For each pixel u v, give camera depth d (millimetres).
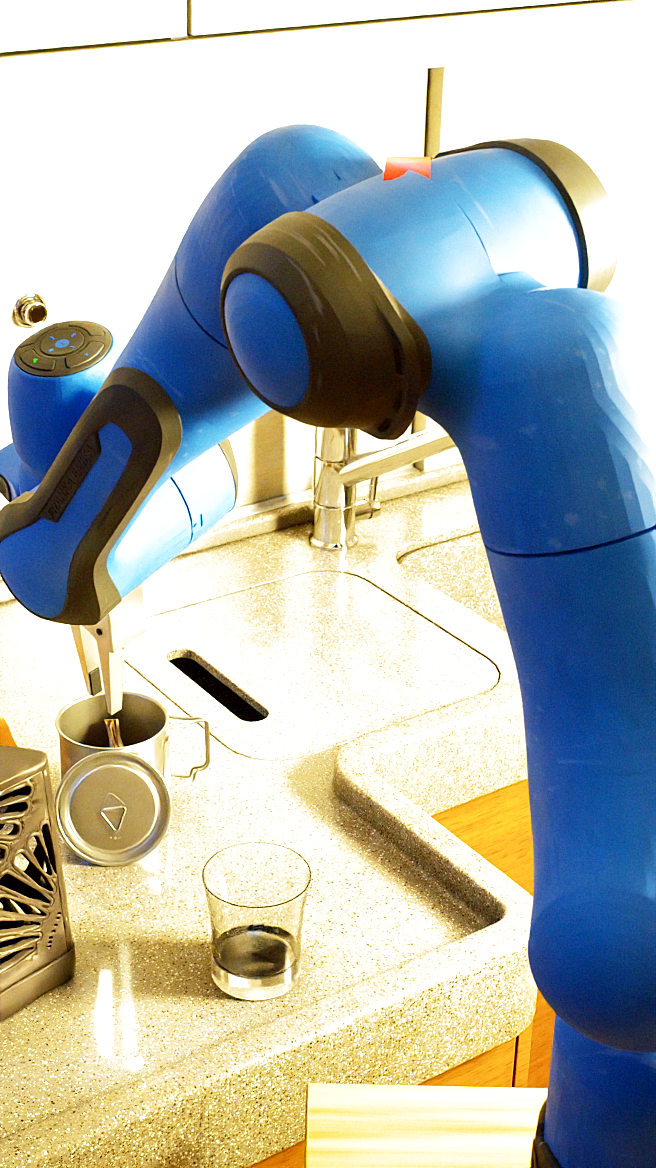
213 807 1614
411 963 1374
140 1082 1249
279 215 926
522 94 2149
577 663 846
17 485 1333
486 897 1460
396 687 1820
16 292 1850
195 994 1381
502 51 1859
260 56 1693
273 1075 1288
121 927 1454
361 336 824
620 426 813
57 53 1574
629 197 2316
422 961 1377
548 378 809
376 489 2136
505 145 915
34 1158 1183
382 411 850
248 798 1629
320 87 1999
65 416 1225
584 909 828
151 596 1989
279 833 1580
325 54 1734
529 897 1454
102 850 1526
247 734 1730
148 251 1949
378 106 2055
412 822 1547
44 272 1860
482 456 839
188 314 1004
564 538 825
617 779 844
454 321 840
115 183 1894
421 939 1449
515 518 835
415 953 1433
